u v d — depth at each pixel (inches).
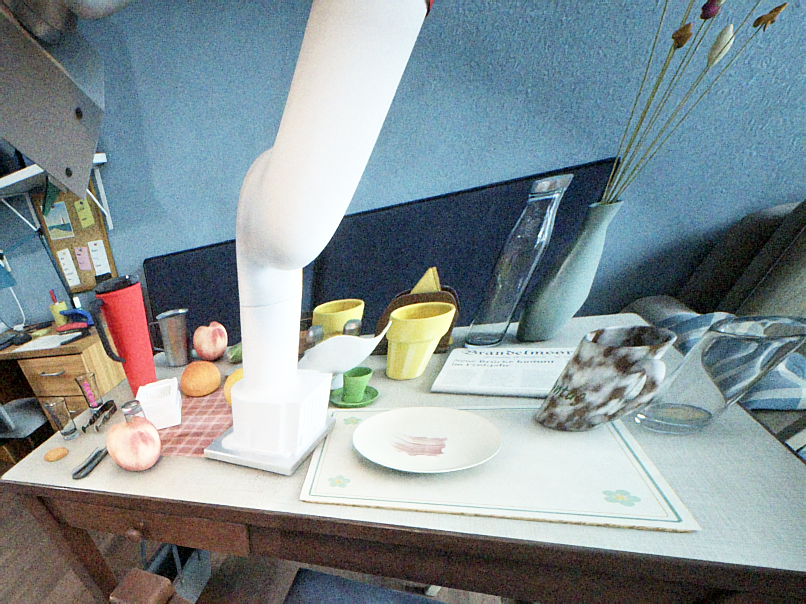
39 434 88.25
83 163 13.09
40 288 68.10
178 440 24.35
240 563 55.24
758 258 31.42
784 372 25.13
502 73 33.44
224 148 44.25
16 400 75.03
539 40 31.58
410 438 18.60
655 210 35.91
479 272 40.94
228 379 23.91
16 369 78.84
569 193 34.82
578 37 30.83
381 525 15.26
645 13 29.07
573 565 13.14
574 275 21.21
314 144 9.38
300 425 17.82
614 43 30.45
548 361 21.58
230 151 44.24
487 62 33.30
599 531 12.94
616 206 19.18
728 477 13.50
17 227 61.08
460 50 33.36
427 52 34.08
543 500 14.26
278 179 10.09
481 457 15.87
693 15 28.45
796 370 25.52
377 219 41.32
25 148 12.62
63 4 9.84
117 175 50.37
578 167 33.94
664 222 36.24
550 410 16.96
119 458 20.85
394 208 40.56
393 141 38.87
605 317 24.91
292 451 18.86
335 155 9.53
